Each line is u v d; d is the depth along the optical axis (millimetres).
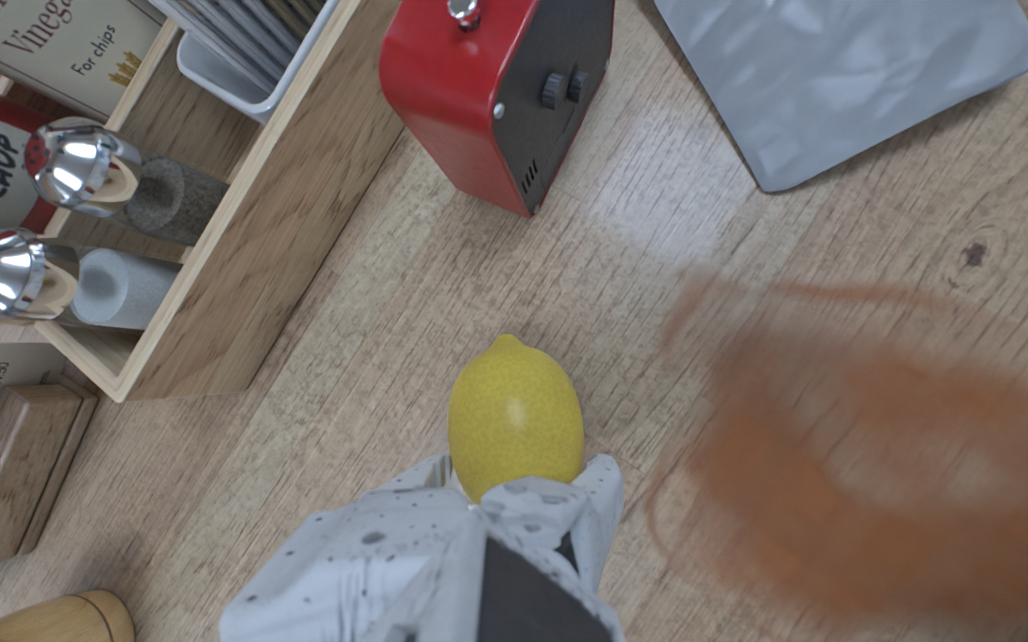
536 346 189
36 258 139
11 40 147
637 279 182
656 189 185
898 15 153
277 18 173
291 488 207
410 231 208
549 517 81
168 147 194
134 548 222
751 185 177
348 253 214
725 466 167
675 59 189
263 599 72
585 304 186
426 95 117
